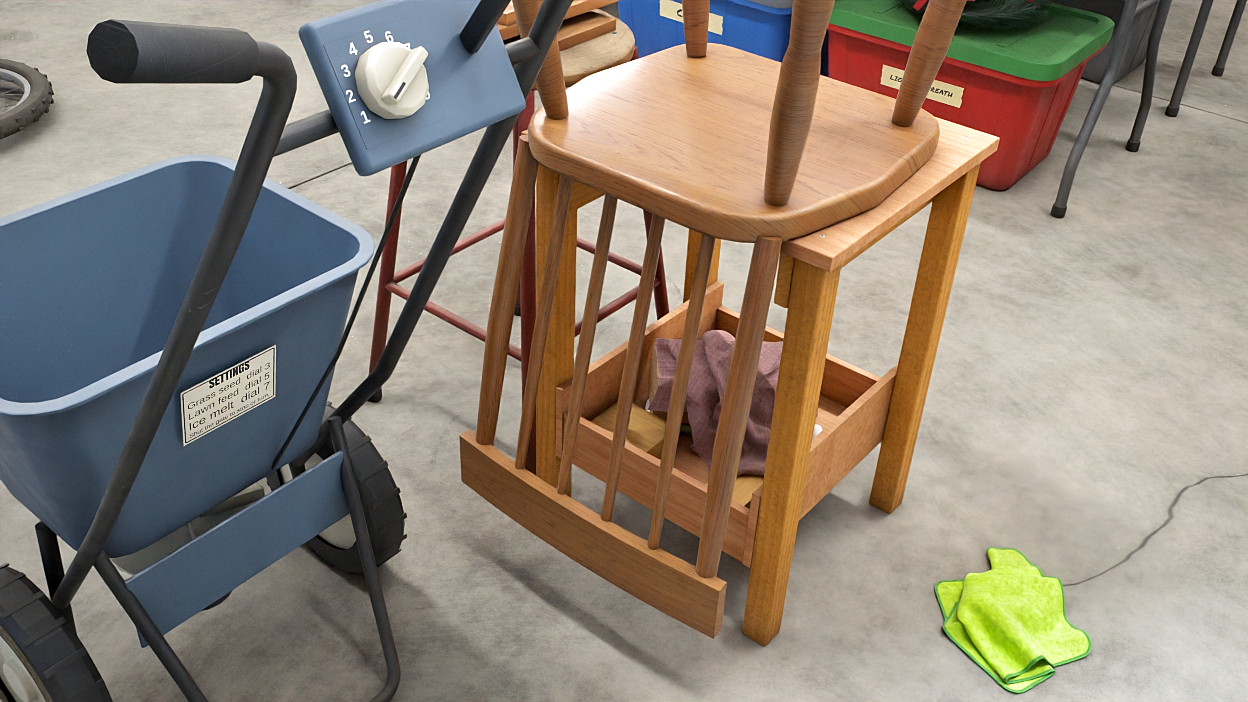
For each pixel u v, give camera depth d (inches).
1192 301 91.44
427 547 66.09
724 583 54.01
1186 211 103.91
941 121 58.84
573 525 57.89
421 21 30.92
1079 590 65.55
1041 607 62.90
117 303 54.25
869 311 88.24
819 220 48.52
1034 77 96.53
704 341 65.98
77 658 48.59
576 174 51.29
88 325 53.42
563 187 53.04
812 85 43.72
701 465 64.88
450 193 100.71
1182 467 74.77
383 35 30.05
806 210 47.79
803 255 48.14
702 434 64.42
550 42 34.51
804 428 53.46
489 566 65.10
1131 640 62.70
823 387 70.26
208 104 113.47
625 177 49.59
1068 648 61.61
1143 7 96.97
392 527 59.97
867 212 50.57
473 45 31.56
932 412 78.35
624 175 49.63
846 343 84.61
